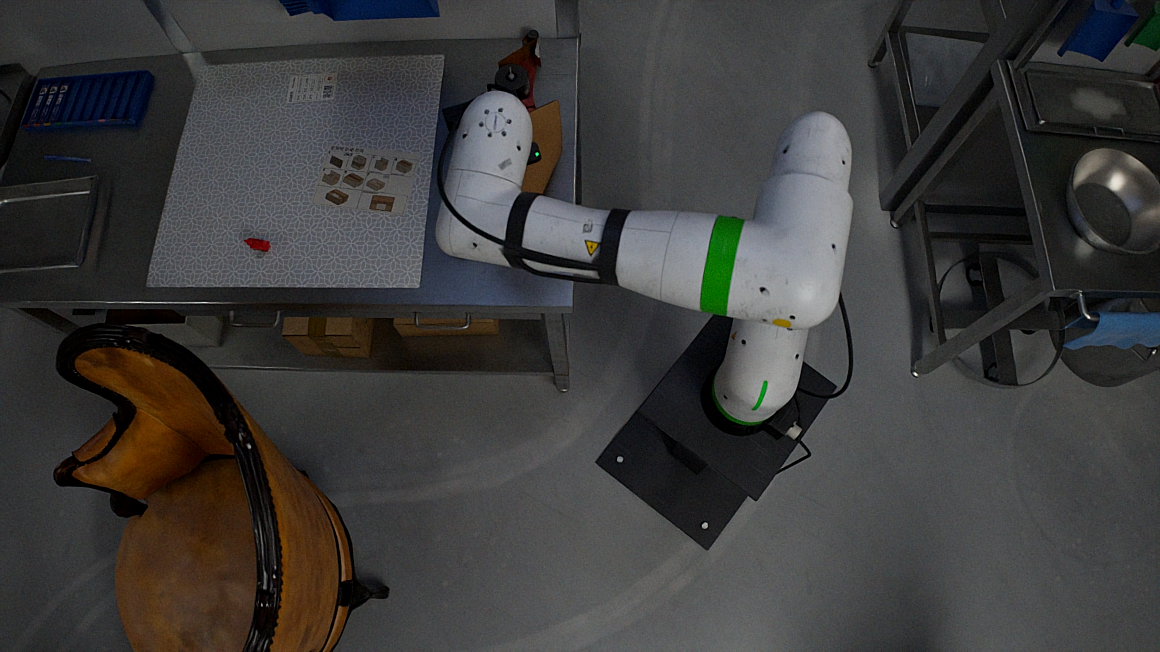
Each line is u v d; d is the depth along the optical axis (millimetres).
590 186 2379
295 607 1073
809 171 884
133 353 1118
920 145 2036
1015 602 1934
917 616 1931
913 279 2268
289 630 1053
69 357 1129
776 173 915
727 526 2025
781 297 842
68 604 1934
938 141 1944
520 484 2067
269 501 968
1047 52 1556
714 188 2375
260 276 1414
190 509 1623
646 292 917
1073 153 1506
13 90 1592
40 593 1942
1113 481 2043
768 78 2522
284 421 2128
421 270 1416
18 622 1909
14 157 1524
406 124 1526
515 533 2022
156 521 1614
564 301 1393
